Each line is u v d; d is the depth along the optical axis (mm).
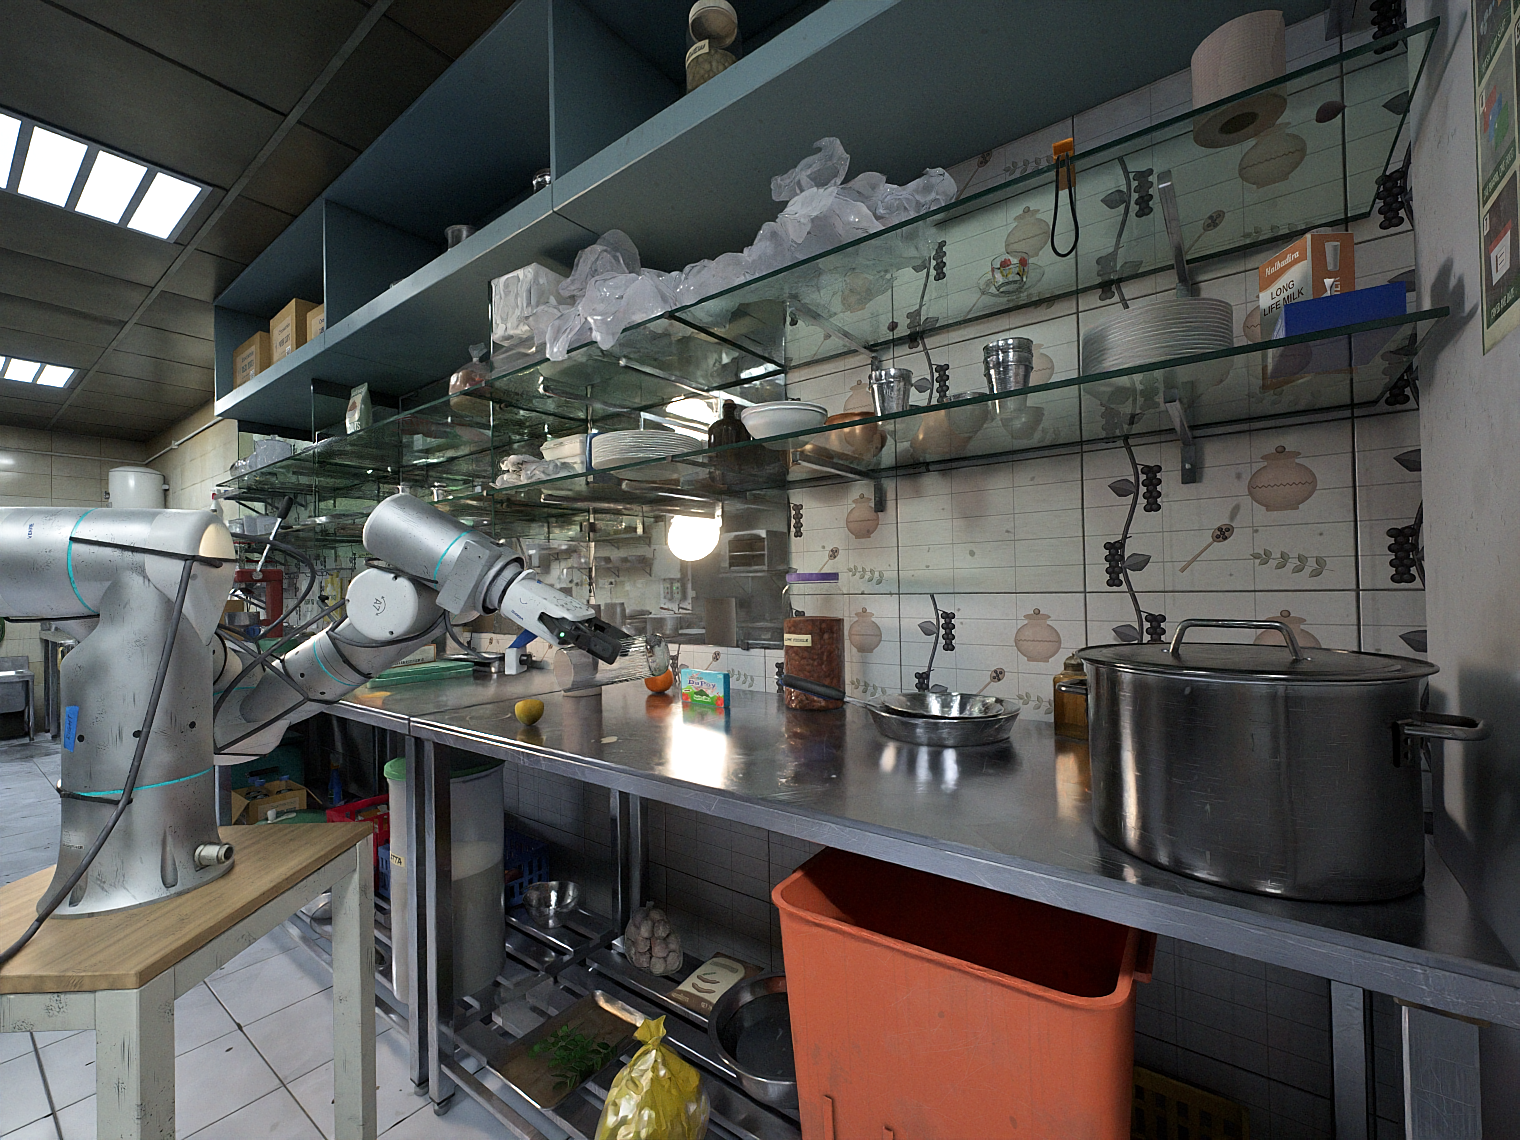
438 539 849
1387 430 974
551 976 1730
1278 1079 1054
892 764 973
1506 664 580
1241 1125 1028
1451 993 459
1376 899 531
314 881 783
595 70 1609
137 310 3273
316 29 1669
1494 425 591
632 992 1810
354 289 2412
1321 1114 1022
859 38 1048
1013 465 1305
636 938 1686
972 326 1354
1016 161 1299
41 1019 553
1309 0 995
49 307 3231
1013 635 1306
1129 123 1179
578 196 1455
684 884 1863
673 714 1386
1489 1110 655
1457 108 662
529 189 2298
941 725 1053
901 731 1096
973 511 1354
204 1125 1385
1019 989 651
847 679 1537
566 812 2198
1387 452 974
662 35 1680
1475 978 453
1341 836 530
